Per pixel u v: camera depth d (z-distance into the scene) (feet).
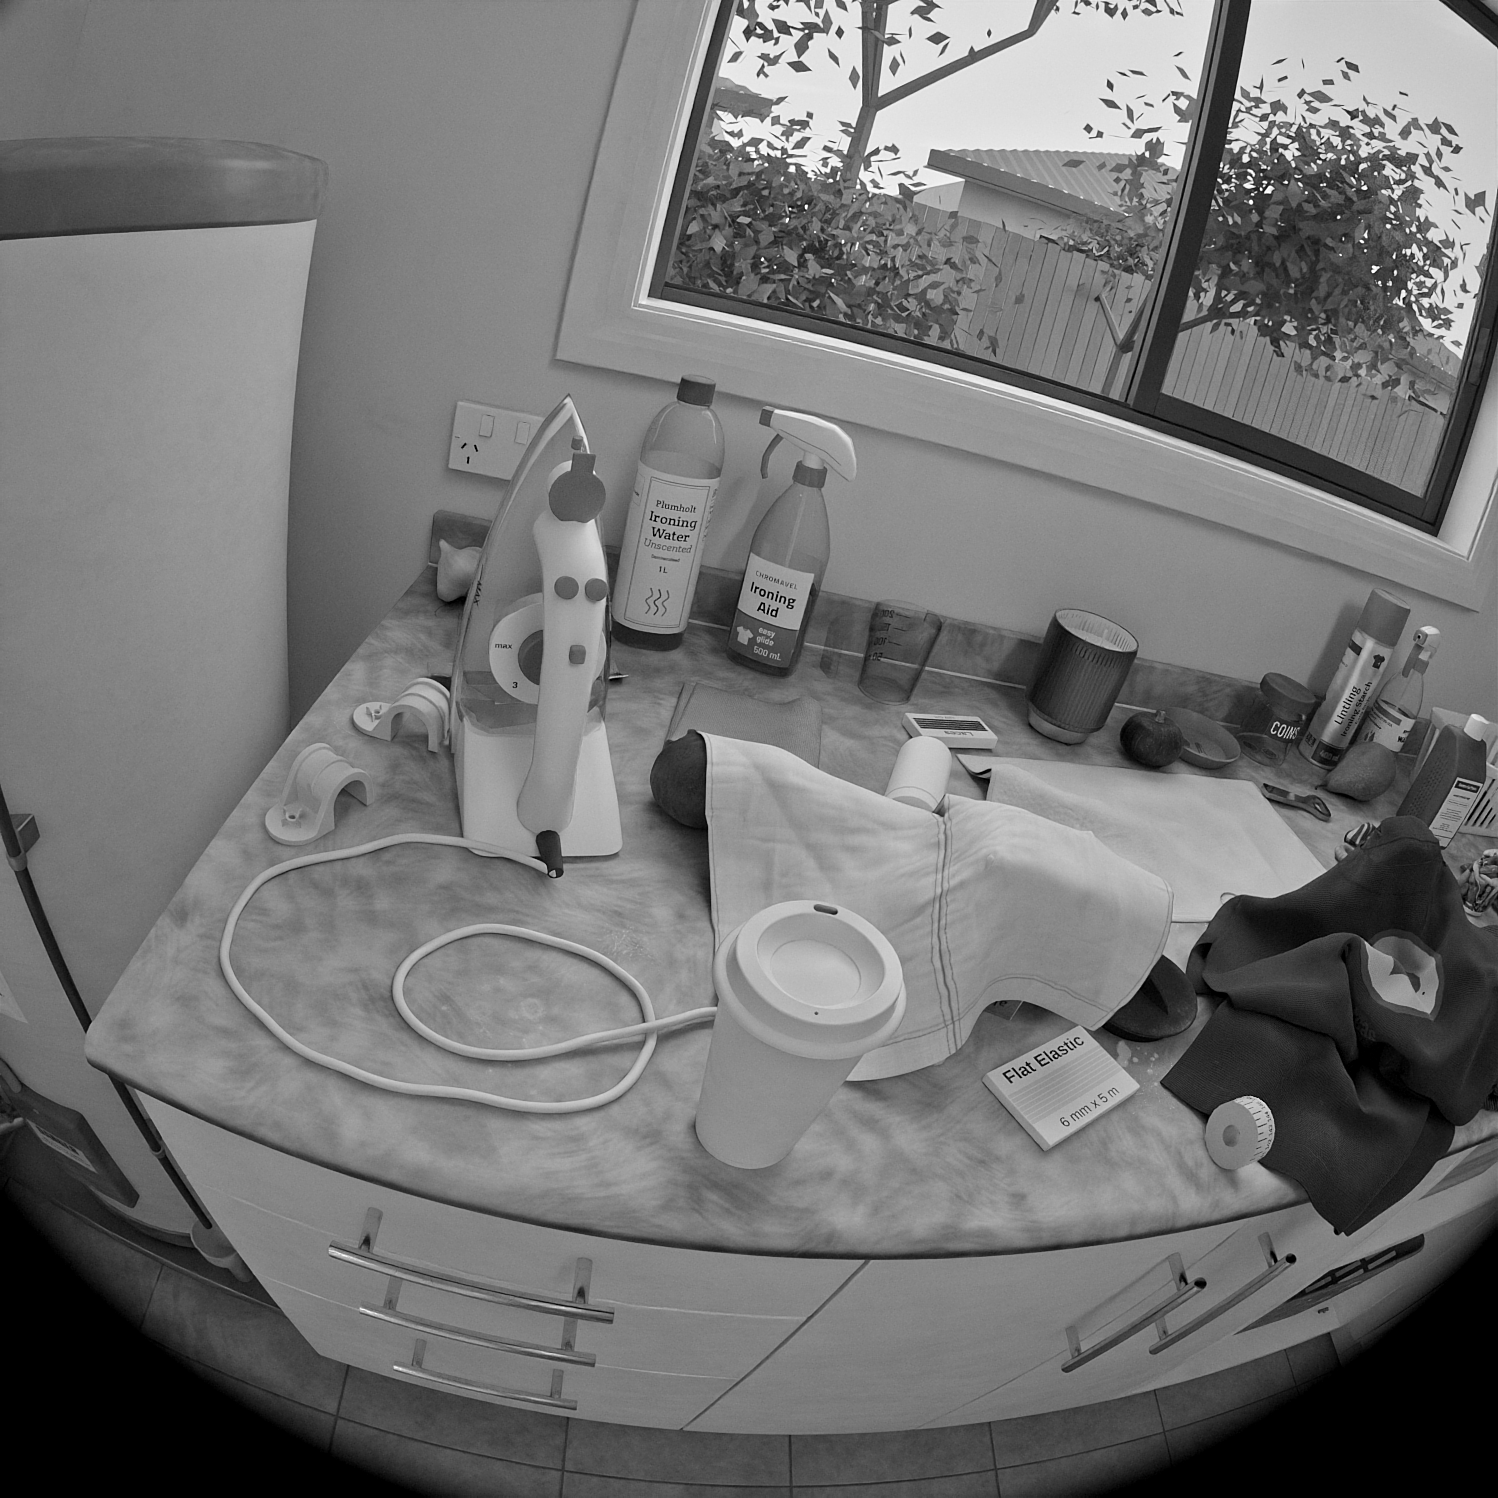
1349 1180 1.212
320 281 2.688
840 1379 1.722
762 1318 1.428
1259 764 3.062
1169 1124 1.412
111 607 1.518
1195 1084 1.501
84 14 2.127
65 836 1.551
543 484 1.885
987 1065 1.541
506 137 2.531
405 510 3.025
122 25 2.191
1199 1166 1.302
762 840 1.879
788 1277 1.309
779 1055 1.054
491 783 1.865
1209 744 3.107
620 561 2.800
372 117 2.471
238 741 2.048
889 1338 1.531
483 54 2.410
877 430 2.940
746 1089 1.116
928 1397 1.912
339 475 2.967
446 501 3.015
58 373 1.235
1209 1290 1.615
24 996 1.602
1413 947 1.638
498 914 1.654
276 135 2.464
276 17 2.280
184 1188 2.023
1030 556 3.121
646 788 2.184
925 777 2.237
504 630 1.834
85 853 1.605
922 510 3.051
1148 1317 1.345
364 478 2.974
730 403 2.900
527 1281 1.354
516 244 2.675
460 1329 1.309
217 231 1.457
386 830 1.778
